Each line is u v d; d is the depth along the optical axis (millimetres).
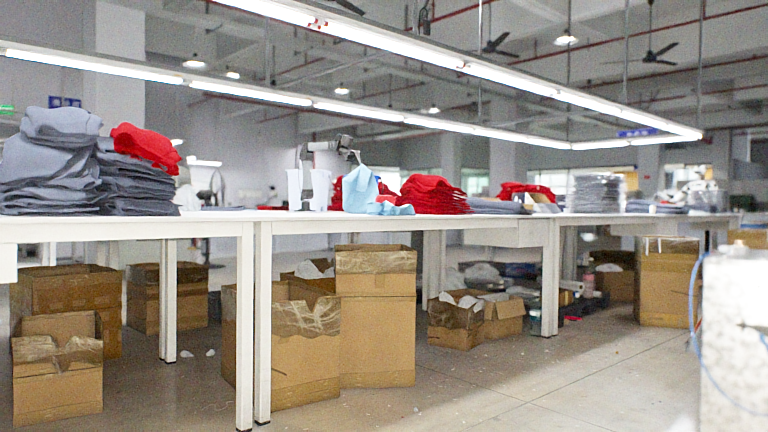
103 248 3888
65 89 8042
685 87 15704
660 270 4164
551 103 15635
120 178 1962
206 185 18164
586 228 17218
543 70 12404
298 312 2411
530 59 10383
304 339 2438
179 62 12933
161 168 2040
